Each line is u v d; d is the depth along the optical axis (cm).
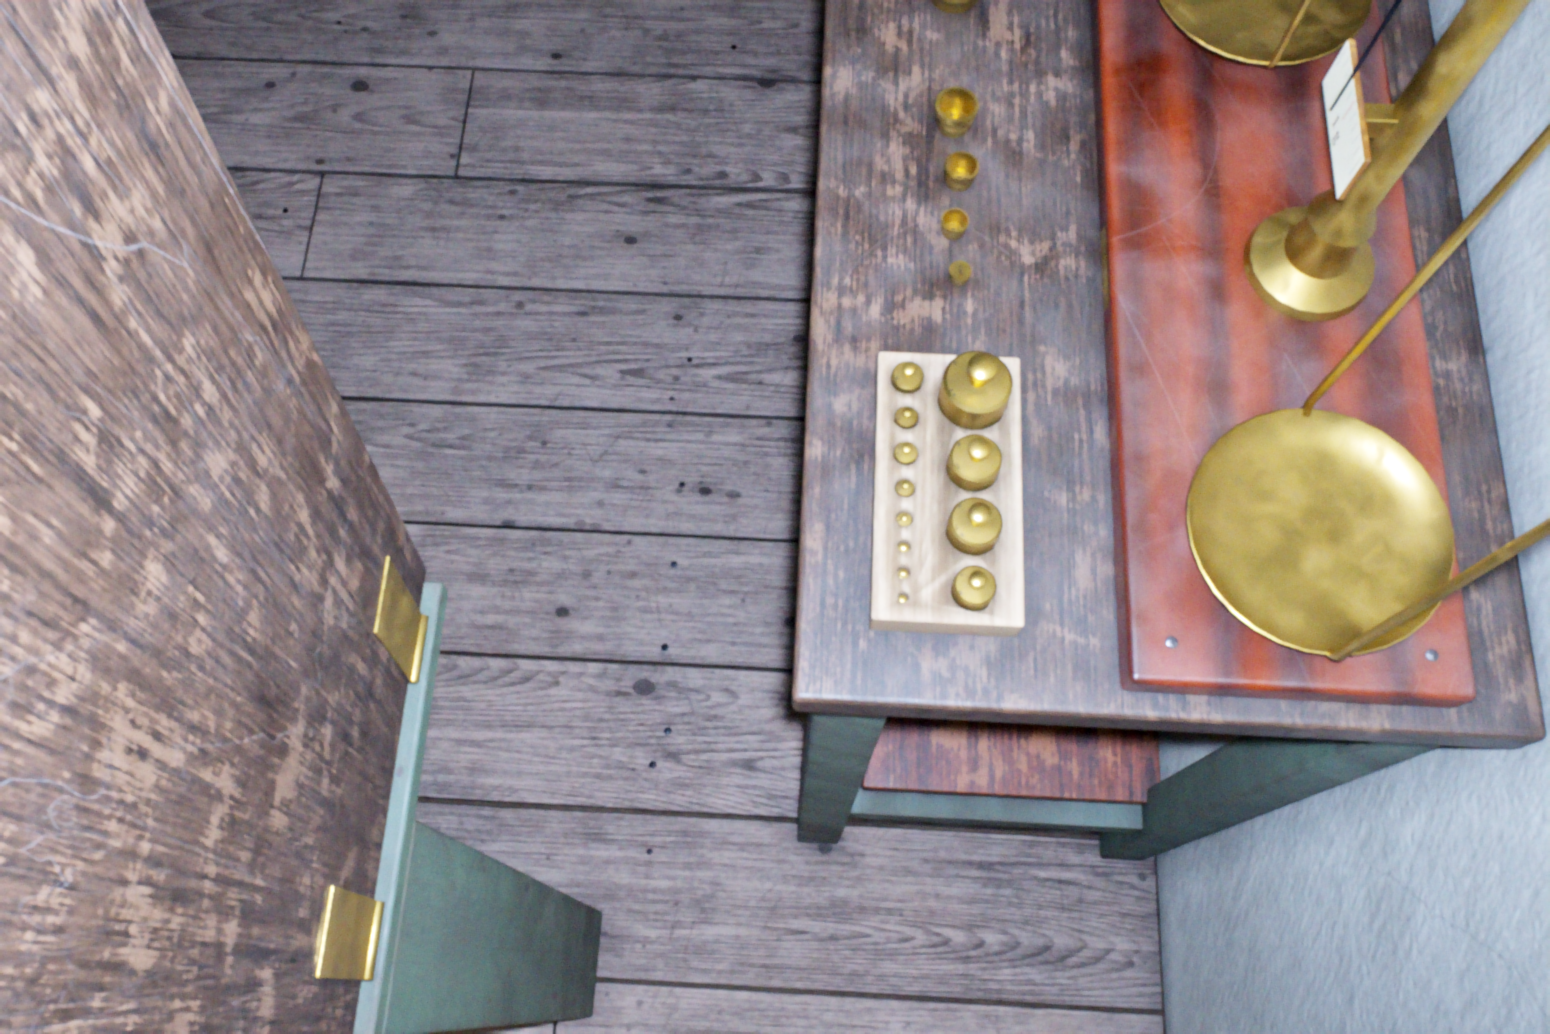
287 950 51.9
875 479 78.2
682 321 181.7
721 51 198.5
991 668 76.5
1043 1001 149.3
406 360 179.9
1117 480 78.6
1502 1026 79.4
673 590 167.5
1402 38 92.7
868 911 153.1
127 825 35.0
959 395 77.4
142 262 32.9
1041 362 83.7
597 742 160.6
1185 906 143.0
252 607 43.9
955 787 136.2
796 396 177.3
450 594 167.6
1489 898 81.5
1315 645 70.2
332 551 53.6
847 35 93.3
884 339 84.4
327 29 200.8
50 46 27.5
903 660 76.7
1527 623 77.2
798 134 192.8
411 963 74.7
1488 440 81.5
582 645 165.0
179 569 37.1
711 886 154.3
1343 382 79.9
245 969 46.6
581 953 138.3
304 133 193.8
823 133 90.3
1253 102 87.5
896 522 77.1
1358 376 80.0
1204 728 76.9
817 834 147.6
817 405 82.8
